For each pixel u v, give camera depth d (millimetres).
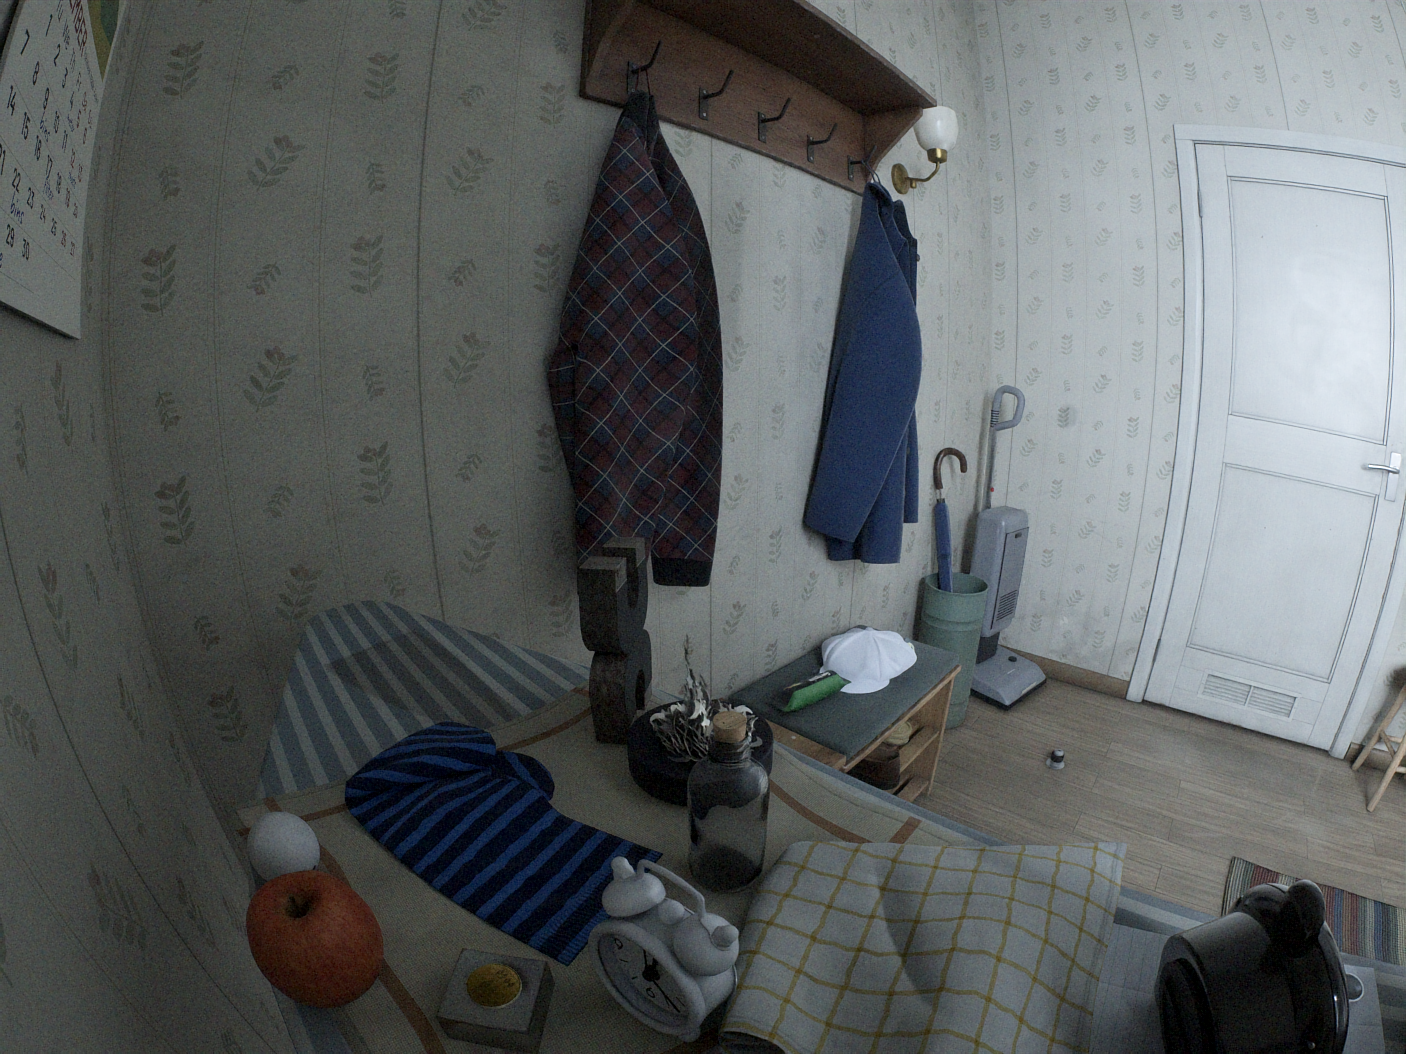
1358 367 1136
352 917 190
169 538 505
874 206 1187
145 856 251
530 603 899
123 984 134
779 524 1308
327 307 597
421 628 586
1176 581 1735
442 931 238
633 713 417
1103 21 1365
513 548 861
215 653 561
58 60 131
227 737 578
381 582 720
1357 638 1243
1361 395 1148
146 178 385
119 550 437
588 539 864
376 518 701
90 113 223
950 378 1830
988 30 1677
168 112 374
